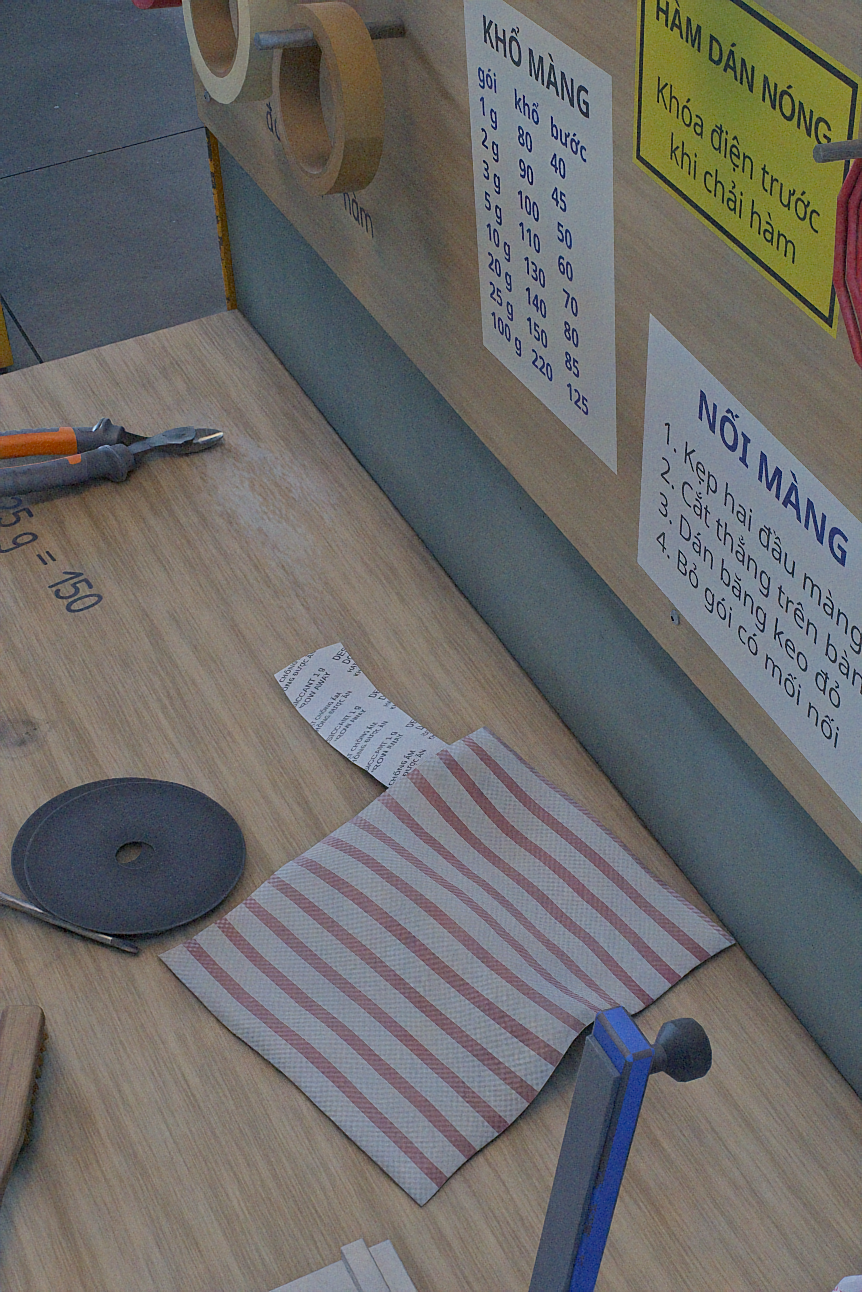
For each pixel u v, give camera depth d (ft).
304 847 3.984
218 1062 3.609
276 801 4.080
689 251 2.998
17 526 4.781
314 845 3.987
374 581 4.577
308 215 4.516
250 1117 3.519
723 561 3.206
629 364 3.295
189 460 4.947
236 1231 3.353
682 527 3.300
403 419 4.550
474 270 3.757
